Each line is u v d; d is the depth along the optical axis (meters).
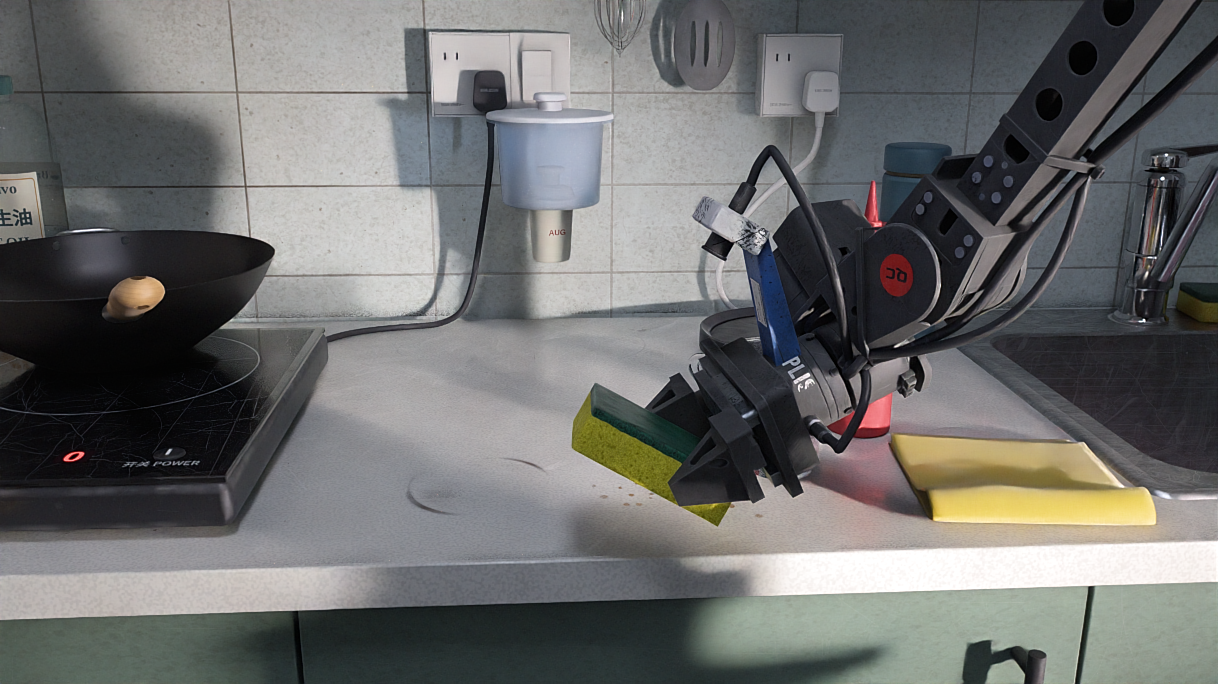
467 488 0.796
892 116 1.223
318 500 0.775
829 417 0.667
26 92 1.150
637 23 1.175
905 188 1.131
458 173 1.207
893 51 1.203
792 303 0.690
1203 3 1.212
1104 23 0.506
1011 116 0.554
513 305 1.254
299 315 1.239
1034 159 0.547
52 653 0.701
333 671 0.720
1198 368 1.214
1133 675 0.766
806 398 0.656
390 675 0.723
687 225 1.242
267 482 0.804
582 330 1.201
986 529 0.737
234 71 1.159
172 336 0.874
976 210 0.578
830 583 0.709
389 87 1.175
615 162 1.216
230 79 1.161
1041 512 0.737
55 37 1.137
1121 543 0.718
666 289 1.261
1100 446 0.871
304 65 1.163
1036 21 1.204
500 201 1.219
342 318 1.244
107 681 0.710
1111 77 0.512
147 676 0.711
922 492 0.788
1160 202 1.187
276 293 1.230
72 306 0.806
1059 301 1.300
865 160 1.235
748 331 1.143
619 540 0.718
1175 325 1.226
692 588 0.703
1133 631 0.755
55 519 0.701
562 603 0.717
